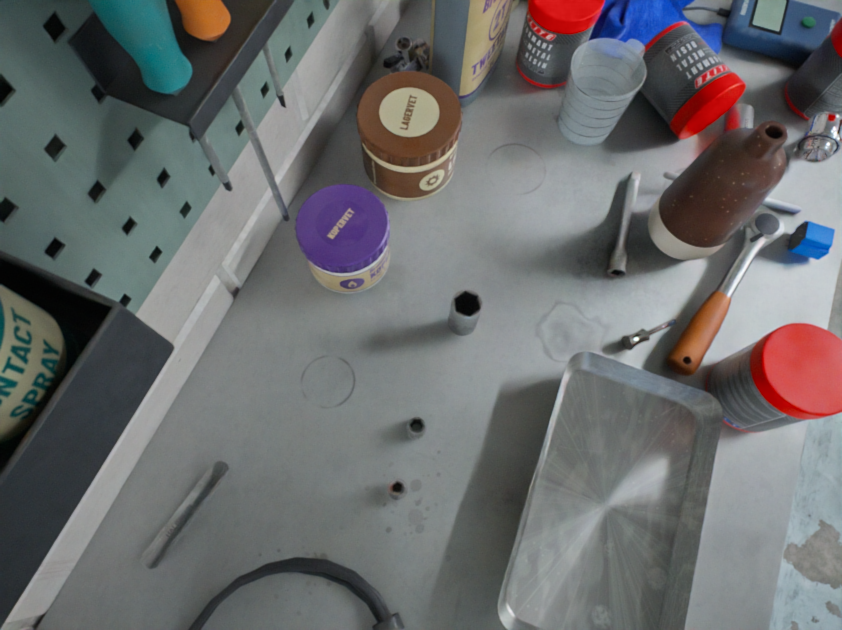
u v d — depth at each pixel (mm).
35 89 254
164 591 474
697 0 709
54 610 469
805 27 659
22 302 221
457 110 548
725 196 473
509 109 649
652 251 589
